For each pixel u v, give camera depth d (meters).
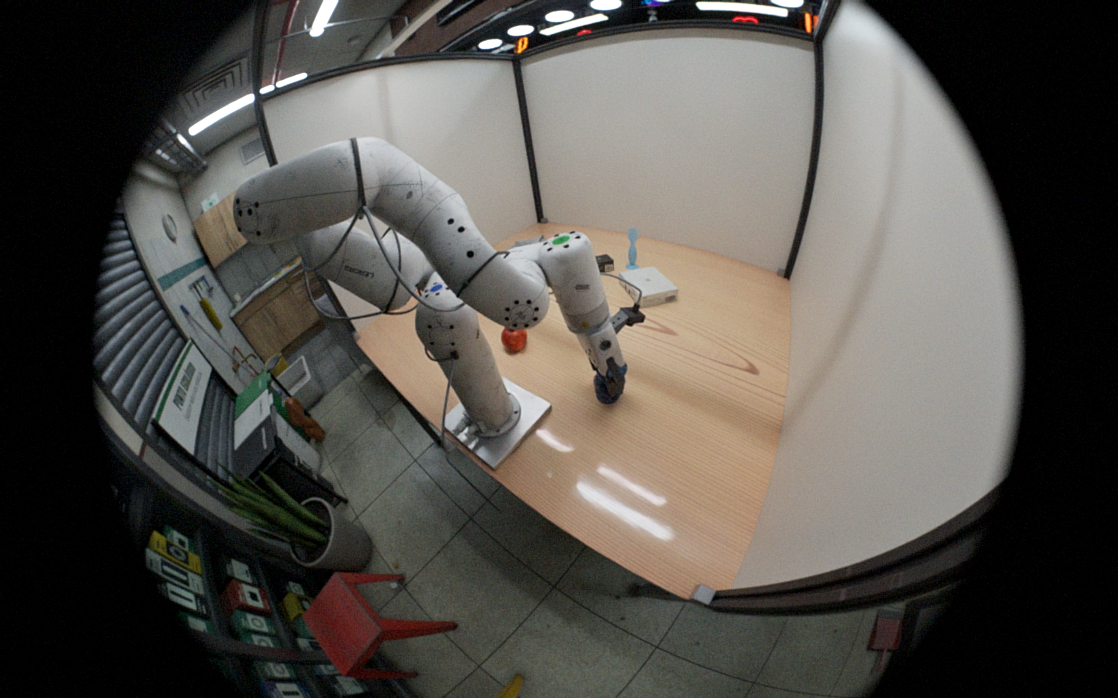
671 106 0.780
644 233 1.249
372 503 1.219
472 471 1.352
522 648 0.719
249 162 1.406
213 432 0.726
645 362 0.681
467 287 0.303
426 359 0.787
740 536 0.358
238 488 0.467
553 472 0.507
